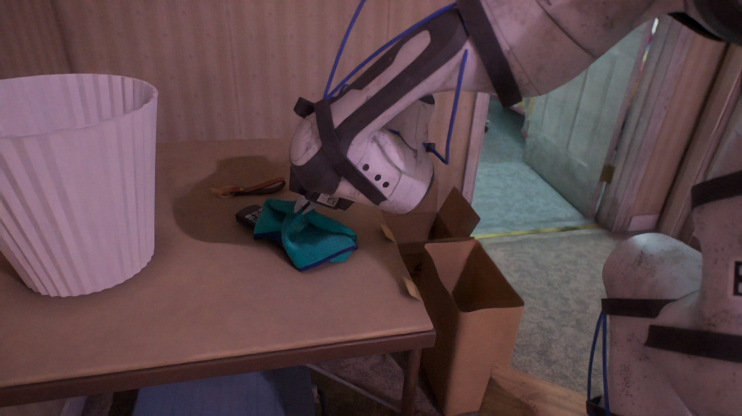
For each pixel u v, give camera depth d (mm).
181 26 1443
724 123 1963
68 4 1351
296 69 1583
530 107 2966
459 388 1287
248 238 817
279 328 630
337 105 492
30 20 1196
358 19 1549
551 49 395
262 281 715
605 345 520
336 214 903
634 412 495
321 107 497
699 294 406
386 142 529
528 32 393
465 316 1152
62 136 530
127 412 1310
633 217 2266
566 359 1556
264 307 665
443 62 416
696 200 414
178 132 1598
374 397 722
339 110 485
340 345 624
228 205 915
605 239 2231
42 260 616
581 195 2429
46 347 583
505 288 1279
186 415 1085
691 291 439
